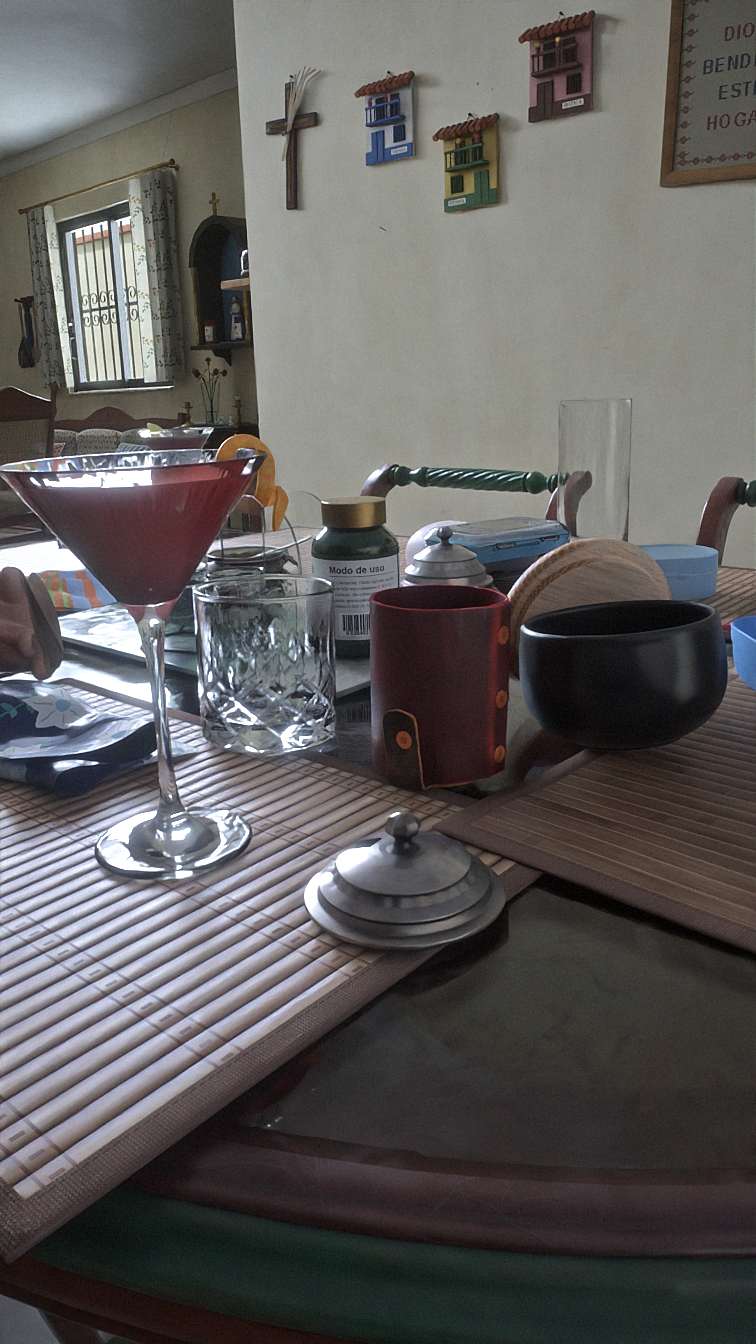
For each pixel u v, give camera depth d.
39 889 0.418
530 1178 0.268
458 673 0.485
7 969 0.359
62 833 0.471
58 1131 0.278
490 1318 0.244
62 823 0.482
